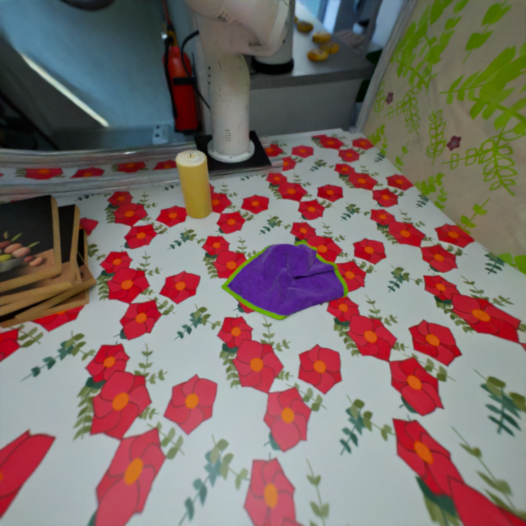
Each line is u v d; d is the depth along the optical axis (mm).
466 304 515
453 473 375
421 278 548
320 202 686
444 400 417
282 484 351
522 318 506
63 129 2445
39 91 2264
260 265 542
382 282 539
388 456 374
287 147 844
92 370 425
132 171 745
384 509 350
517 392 436
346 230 626
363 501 351
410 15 719
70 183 656
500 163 563
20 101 2213
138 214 641
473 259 582
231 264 557
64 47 2127
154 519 339
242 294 510
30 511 353
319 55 1231
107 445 372
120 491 351
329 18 3663
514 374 449
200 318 481
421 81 688
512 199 555
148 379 418
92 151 743
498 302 522
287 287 522
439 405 412
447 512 358
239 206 669
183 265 552
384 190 721
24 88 2232
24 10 2036
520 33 556
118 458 365
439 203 676
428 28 679
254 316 486
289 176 751
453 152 630
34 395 410
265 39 493
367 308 503
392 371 435
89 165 749
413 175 734
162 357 438
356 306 504
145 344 450
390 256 581
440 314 500
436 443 388
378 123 829
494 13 586
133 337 457
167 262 556
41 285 422
